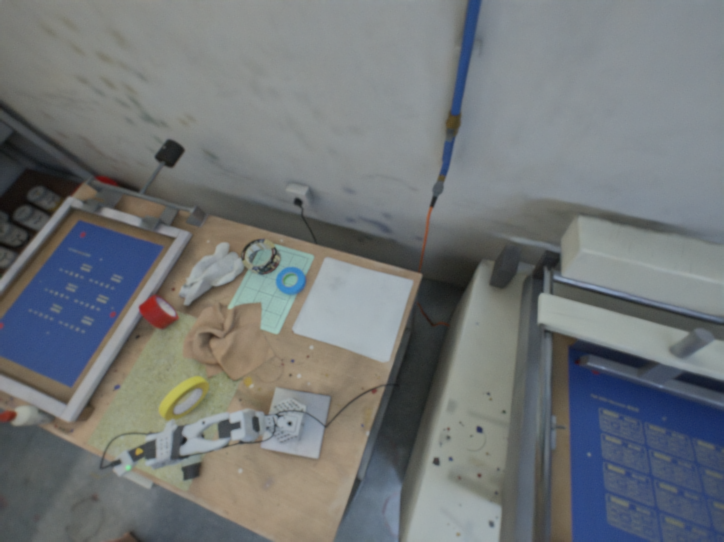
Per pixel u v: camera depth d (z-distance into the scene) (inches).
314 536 31.06
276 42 31.06
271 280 41.66
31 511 61.82
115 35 37.15
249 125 44.13
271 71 34.45
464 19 24.07
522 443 22.96
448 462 31.47
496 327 36.01
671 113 25.25
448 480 30.91
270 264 40.57
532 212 41.22
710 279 24.77
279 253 42.37
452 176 40.03
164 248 43.37
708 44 20.81
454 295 71.21
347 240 68.96
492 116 30.64
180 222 46.45
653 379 25.97
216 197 71.22
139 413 36.73
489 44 25.05
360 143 40.09
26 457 65.63
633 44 22.09
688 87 23.31
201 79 39.06
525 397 25.09
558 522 22.26
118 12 34.02
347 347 37.57
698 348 22.76
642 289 27.22
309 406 35.22
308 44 30.14
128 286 41.62
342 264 41.68
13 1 37.58
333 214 60.06
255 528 31.69
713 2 19.02
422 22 25.20
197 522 58.92
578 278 28.59
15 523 61.27
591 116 27.54
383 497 58.05
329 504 31.95
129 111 50.93
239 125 44.86
